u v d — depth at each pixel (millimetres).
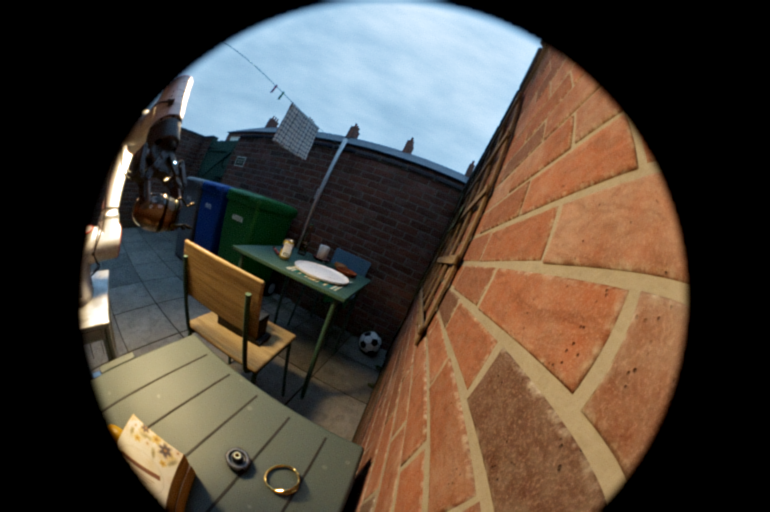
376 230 2034
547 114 197
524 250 201
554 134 169
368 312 2199
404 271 2060
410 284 2074
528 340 135
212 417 279
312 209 1981
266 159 2084
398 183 1911
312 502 229
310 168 2024
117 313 649
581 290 96
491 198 478
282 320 1879
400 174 1892
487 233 392
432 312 577
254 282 508
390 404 549
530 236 196
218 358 421
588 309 85
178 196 214
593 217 94
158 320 947
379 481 269
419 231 1968
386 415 534
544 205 183
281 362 1354
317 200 1964
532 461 71
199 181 1483
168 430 186
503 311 198
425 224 1946
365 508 229
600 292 78
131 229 1578
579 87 74
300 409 1060
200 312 1323
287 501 211
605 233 80
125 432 73
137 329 739
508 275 220
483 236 416
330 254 2157
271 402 398
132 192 1316
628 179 54
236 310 549
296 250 1491
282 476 253
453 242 938
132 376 198
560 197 149
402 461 235
